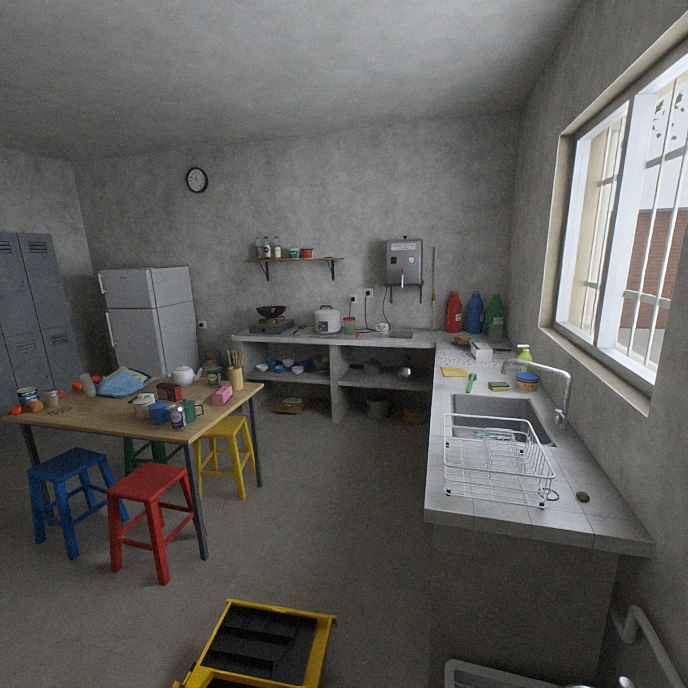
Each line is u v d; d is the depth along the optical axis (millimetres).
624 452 1085
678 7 910
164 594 1718
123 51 1878
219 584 1761
